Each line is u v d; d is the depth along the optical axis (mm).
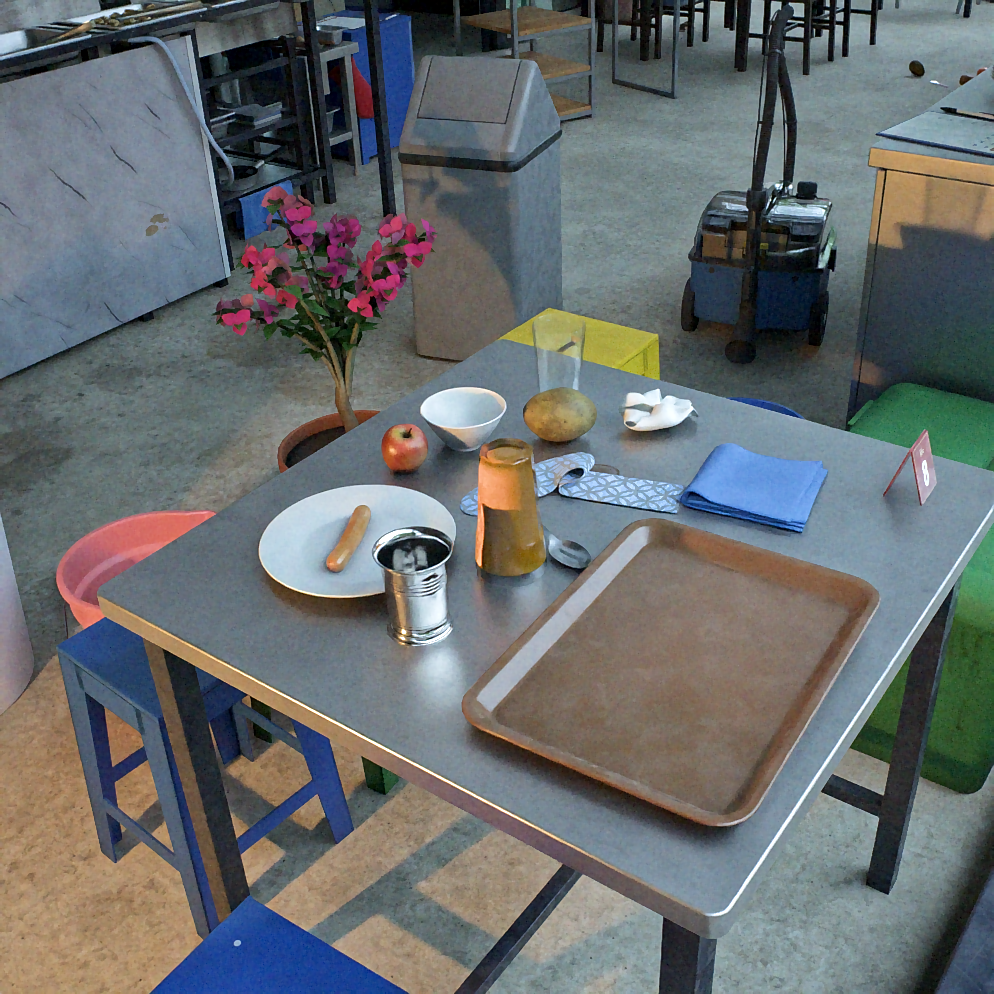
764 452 1531
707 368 3407
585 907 1836
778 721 1105
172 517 2303
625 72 6598
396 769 1108
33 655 2404
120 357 3644
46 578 2652
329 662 1210
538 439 1584
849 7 6600
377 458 1559
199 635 1257
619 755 1077
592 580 1283
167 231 3817
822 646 1194
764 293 3401
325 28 4874
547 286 3495
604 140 5448
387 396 3341
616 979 1724
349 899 1867
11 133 3270
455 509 1446
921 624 1231
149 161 3679
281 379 3462
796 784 1041
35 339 3530
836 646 1181
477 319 3386
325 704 1156
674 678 1163
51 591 2609
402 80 5298
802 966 1727
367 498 1450
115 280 3706
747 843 987
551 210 3413
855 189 4716
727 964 1736
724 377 3354
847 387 3272
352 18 5204
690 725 1106
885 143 2309
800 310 3408
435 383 1739
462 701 1121
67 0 3670
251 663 1214
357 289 2266
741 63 6487
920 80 6210
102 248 3631
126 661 1692
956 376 2405
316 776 1876
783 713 1114
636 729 1105
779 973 1719
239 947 1271
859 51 6849
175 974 1244
